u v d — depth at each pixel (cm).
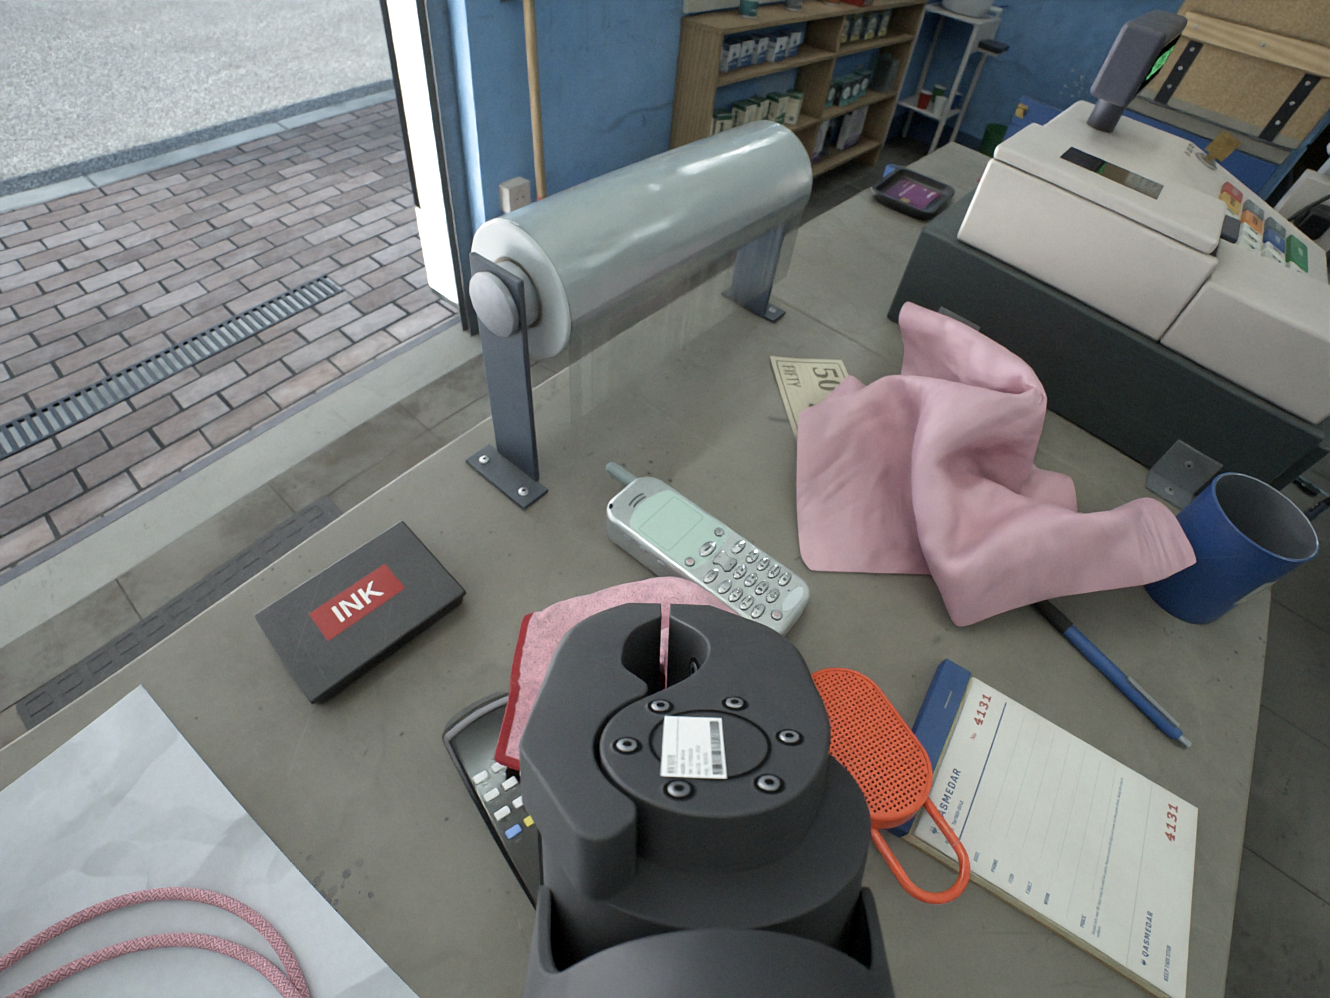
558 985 8.6
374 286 206.9
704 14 177.8
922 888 29.0
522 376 35.5
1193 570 38.4
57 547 132.3
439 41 130.1
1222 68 128.2
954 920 28.1
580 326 33.3
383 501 40.5
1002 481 41.1
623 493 39.9
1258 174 134.8
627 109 179.8
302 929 25.1
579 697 13.4
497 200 162.9
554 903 10.8
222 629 33.6
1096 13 266.7
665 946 8.4
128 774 28.0
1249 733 35.7
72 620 122.1
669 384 50.4
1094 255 45.0
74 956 23.4
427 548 36.8
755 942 8.4
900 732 31.0
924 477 37.1
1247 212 52.1
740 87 215.1
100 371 169.8
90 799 27.1
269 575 36.1
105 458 150.2
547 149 165.7
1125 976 26.8
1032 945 27.6
